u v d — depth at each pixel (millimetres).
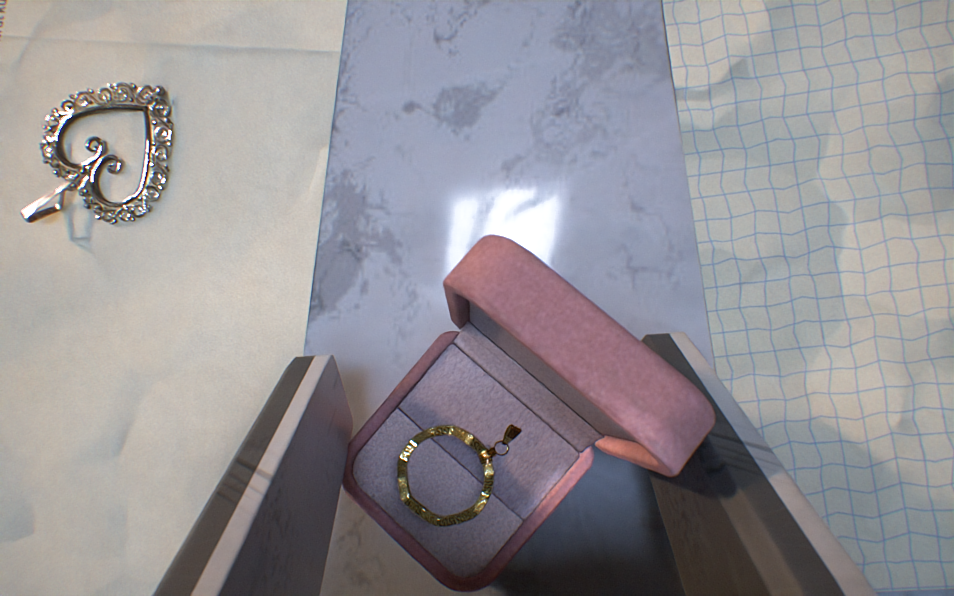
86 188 126
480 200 116
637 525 108
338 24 122
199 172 123
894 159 106
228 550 59
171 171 124
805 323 107
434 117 118
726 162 110
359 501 102
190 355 120
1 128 130
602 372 60
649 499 108
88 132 127
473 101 118
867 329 105
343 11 122
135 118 126
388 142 119
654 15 115
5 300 126
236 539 60
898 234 105
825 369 106
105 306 124
